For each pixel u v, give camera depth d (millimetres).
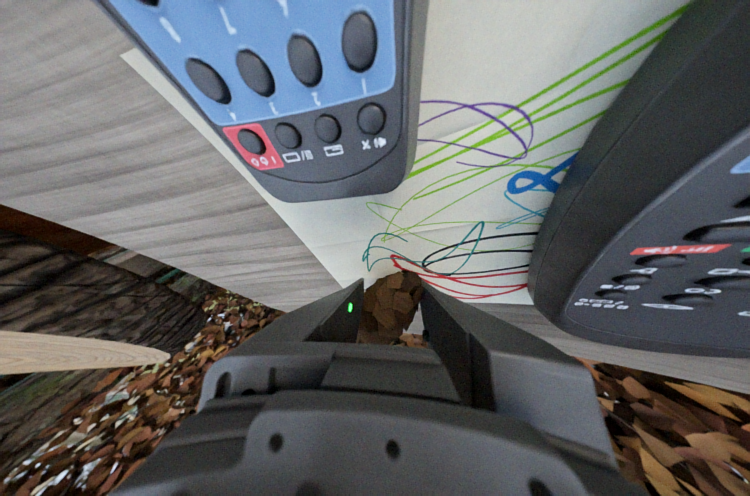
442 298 81
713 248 54
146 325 223
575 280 70
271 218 104
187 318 263
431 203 79
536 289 93
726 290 61
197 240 132
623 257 59
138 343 226
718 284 60
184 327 265
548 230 72
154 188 101
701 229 51
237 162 80
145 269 687
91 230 137
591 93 52
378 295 102
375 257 115
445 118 57
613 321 84
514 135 58
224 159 81
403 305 95
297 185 56
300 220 100
